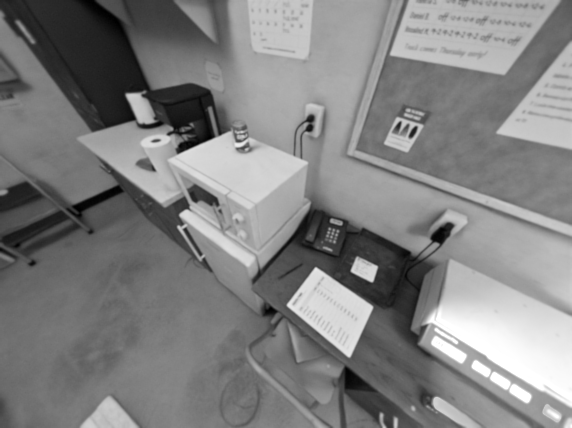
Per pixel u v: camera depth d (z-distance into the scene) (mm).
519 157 521
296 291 796
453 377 629
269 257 922
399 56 538
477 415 572
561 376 505
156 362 1215
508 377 534
